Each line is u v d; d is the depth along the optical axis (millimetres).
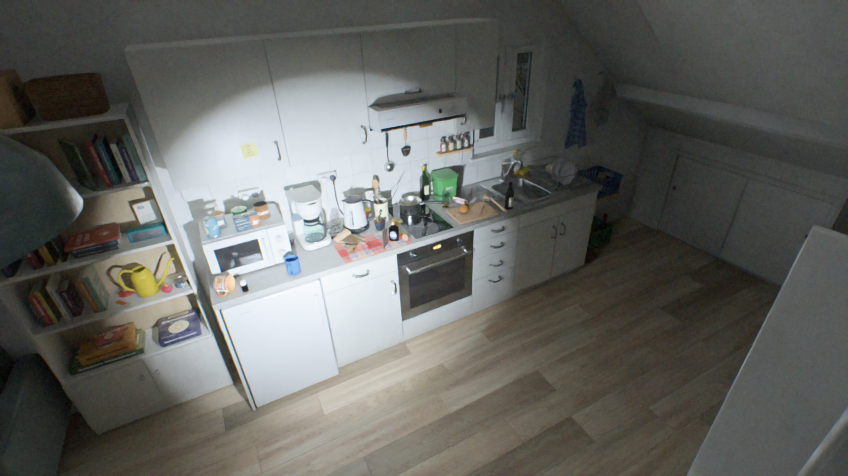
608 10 2838
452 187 3171
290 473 2389
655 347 3100
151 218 2410
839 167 2957
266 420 2687
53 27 1932
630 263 4012
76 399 2452
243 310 2364
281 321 2517
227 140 2186
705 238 4090
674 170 4180
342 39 2231
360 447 2509
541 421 2615
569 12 3154
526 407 2704
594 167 4146
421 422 2637
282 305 2471
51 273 2293
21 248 423
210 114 2096
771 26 2137
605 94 3687
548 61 3335
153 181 2160
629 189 4611
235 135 2193
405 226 2917
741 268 3879
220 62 2019
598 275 3869
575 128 3612
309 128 2357
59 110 1885
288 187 2782
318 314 2624
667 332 3225
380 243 2743
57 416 2439
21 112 1845
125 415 2644
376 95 2454
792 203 3401
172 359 2626
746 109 2938
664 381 2839
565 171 3354
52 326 2285
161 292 2512
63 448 2569
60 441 2393
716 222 3955
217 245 2338
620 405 2693
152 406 2705
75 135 2134
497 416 2655
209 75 2021
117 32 2045
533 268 3480
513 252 3270
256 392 2666
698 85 3043
